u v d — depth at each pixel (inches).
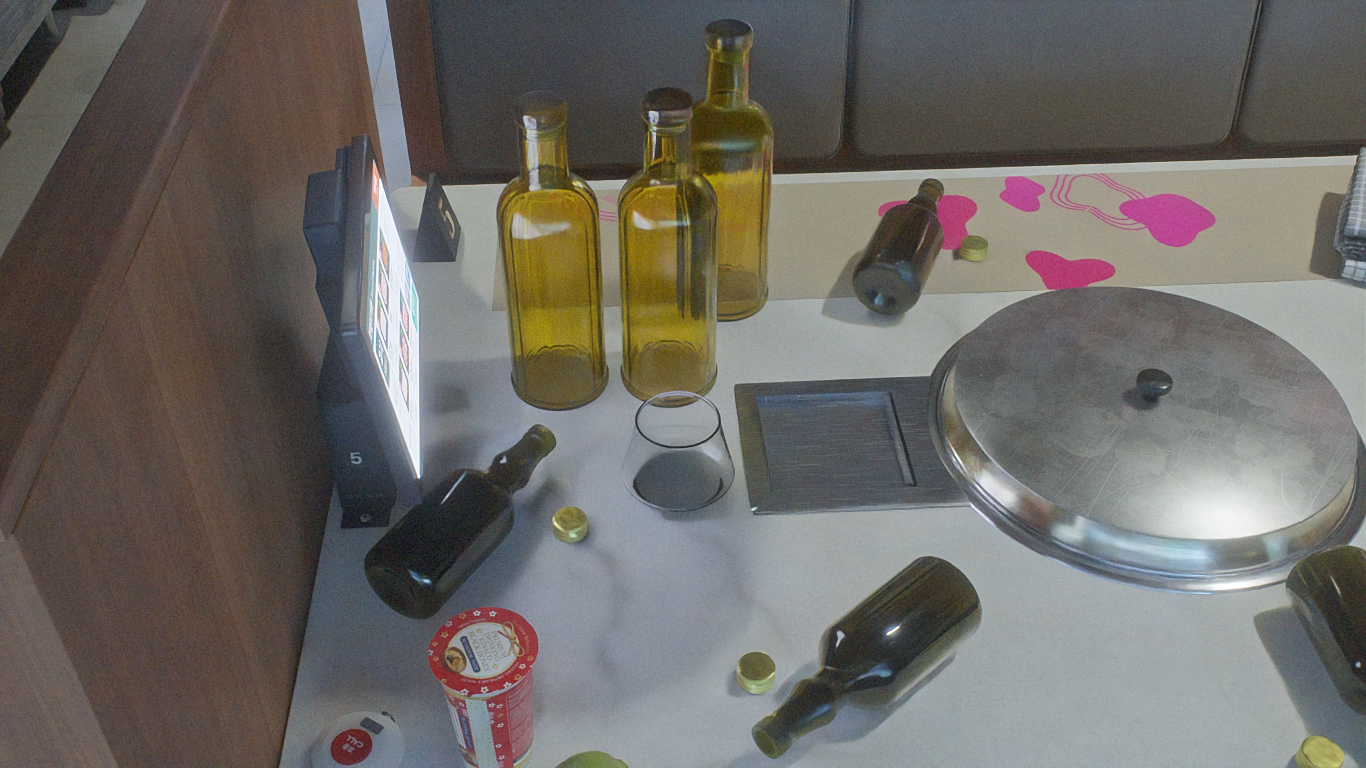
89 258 26.17
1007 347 48.34
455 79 75.62
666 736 37.40
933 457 45.83
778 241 56.08
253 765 34.57
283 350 39.39
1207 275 54.17
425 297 53.16
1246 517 41.83
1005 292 53.37
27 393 23.07
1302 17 76.65
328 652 39.66
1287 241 56.03
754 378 49.31
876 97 77.63
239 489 34.30
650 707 38.15
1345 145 81.57
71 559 23.72
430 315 52.26
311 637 40.09
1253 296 53.15
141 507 27.27
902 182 59.63
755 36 75.40
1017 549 42.78
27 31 125.79
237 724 33.31
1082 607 40.94
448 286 53.73
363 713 37.28
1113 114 79.01
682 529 43.47
